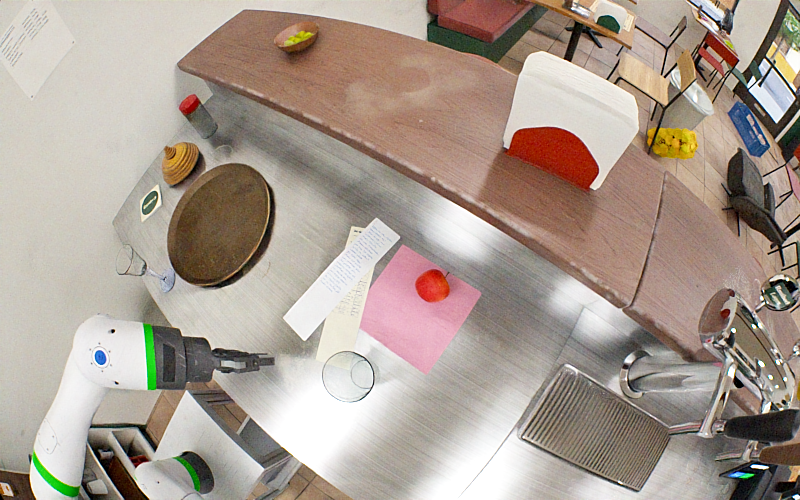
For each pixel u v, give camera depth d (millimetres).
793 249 1302
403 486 501
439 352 593
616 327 567
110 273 868
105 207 747
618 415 484
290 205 726
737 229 1485
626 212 430
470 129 498
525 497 467
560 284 592
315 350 609
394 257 664
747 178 1212
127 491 817
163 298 668
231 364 420
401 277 649
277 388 584
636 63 1494
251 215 723
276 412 566
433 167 476
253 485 655
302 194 734
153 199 775
